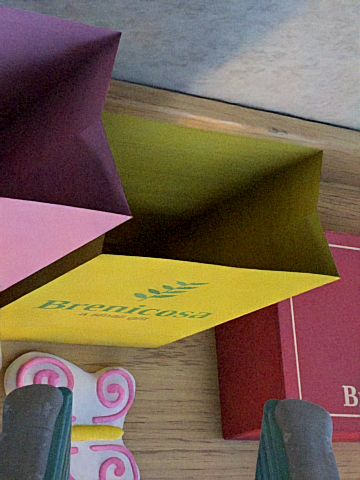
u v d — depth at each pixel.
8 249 0.480
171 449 0.710
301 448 0.216
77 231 0.460
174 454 0.710
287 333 0.692
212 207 0.682
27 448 0.210
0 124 0.552
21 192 0.512
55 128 0.495
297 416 0.224
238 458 0.736
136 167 0.604
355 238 0.747
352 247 0.743
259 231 0.629
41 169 0.495
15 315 0.605
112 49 0.471
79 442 0.663
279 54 0.678
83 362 0.693
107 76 0.463
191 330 0.677
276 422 0.224
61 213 0.438
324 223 0.838
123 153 0.583
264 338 0.701
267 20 0.636
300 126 0.767
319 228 0.587
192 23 0.634
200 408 0.731
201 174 0.623
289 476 0.209
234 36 0.652
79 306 0.599
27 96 0.524
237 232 0.650
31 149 0.513
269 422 0.226
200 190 0.648
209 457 0.724
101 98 0.459
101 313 0.620
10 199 0.419
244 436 0.721
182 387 0.728
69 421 0.224
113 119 0.540
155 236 0.730
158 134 0.562
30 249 0.481
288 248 0.609
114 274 0.544
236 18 0.632
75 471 0.657
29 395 0.224
